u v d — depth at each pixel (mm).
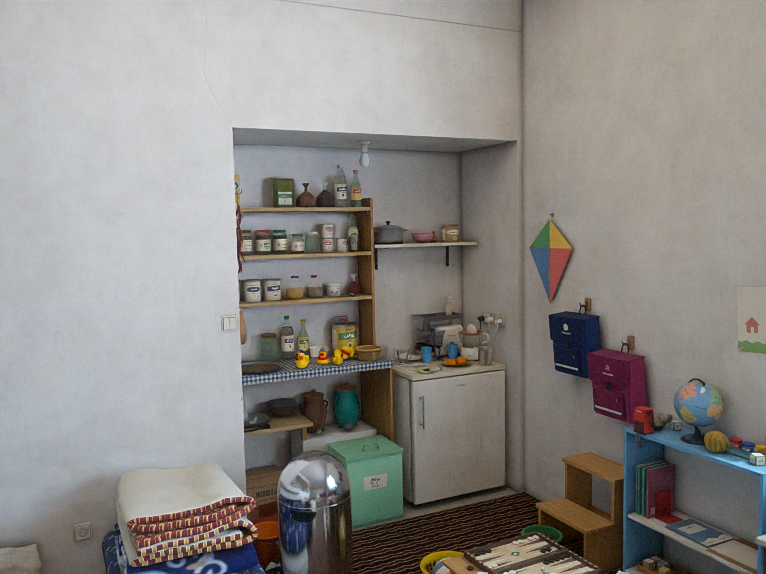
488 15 4019
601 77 3566
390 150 4523
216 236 3416
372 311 4299
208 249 3403
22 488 3108
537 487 4240
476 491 4391
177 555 2625
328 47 3608
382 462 3931
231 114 3409
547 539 2995
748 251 2863
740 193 2882
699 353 3110
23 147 3022
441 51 3904
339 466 3126
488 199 4481
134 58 3197
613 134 3512
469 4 3958
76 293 3154
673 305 3227
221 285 3443
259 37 3446
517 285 4249
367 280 4343
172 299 3343
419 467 4077
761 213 2801
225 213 3428
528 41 4087
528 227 4182
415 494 4080
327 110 3628
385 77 3762
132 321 3268
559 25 3835
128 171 3217
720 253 2984
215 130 3380
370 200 4242
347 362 4068
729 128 2912
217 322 3446
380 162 4497
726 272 2962
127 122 3202
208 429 3461
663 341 3292
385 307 4582
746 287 2879
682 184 3144
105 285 3206
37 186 3056
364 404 4493
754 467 2648
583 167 3723
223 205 3421
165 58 3257
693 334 3134
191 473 3113
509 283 4323
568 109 3805
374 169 4482
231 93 3403
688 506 3198
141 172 3243
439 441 4126
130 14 3177
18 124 3008
